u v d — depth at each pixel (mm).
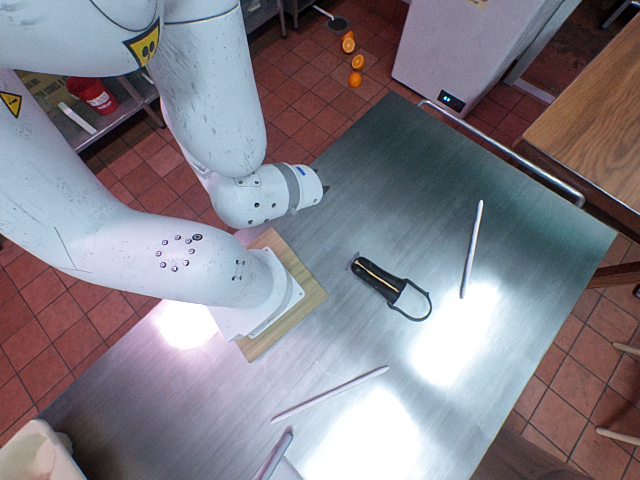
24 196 171
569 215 521
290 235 521
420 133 595
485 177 554
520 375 430
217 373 442
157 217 228
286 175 326
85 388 439
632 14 2006
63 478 360
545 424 1153
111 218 217
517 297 471
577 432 1140
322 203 543
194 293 210
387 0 1967
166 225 216
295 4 1821
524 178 551
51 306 1376
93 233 207
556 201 532
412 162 570
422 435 406
